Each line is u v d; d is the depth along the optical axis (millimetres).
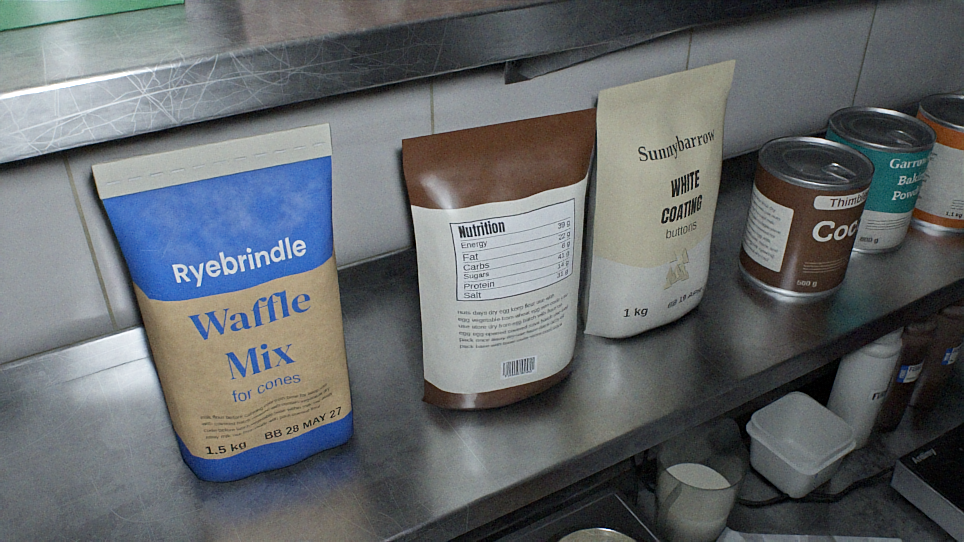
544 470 580
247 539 527
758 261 766
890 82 1065
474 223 546
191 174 478
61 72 308
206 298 482
